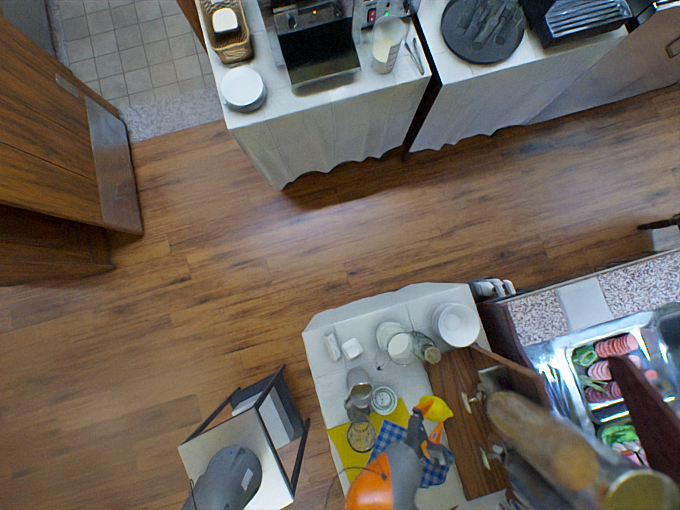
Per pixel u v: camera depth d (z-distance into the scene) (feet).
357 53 3.017
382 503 1.634
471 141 5.723
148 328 5.269
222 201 5.575
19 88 3.685
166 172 5.653
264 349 5.217
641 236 5.469
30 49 4.141
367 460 2.704
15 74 3.678
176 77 5.915
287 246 5.459
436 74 3.272
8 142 3.379
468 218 5.521
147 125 5.781
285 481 3.226
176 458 4.985
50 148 3.913
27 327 5.276
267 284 5.367
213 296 5.341
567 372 2.492
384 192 5.591
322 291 5.349
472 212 5.536
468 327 2.603
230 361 5.191
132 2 6.143
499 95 3.705
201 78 5.911
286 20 2.661
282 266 5.410
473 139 5.728
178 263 5.421
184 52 5.988
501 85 3.487
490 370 2.144
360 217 5.528
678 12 3.189
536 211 5.536
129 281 5.380
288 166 4.297
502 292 4.423
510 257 5.423
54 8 6.128
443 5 3.329
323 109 3.248
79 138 4.462
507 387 2.128
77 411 5.087
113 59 5.971
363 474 1.812
